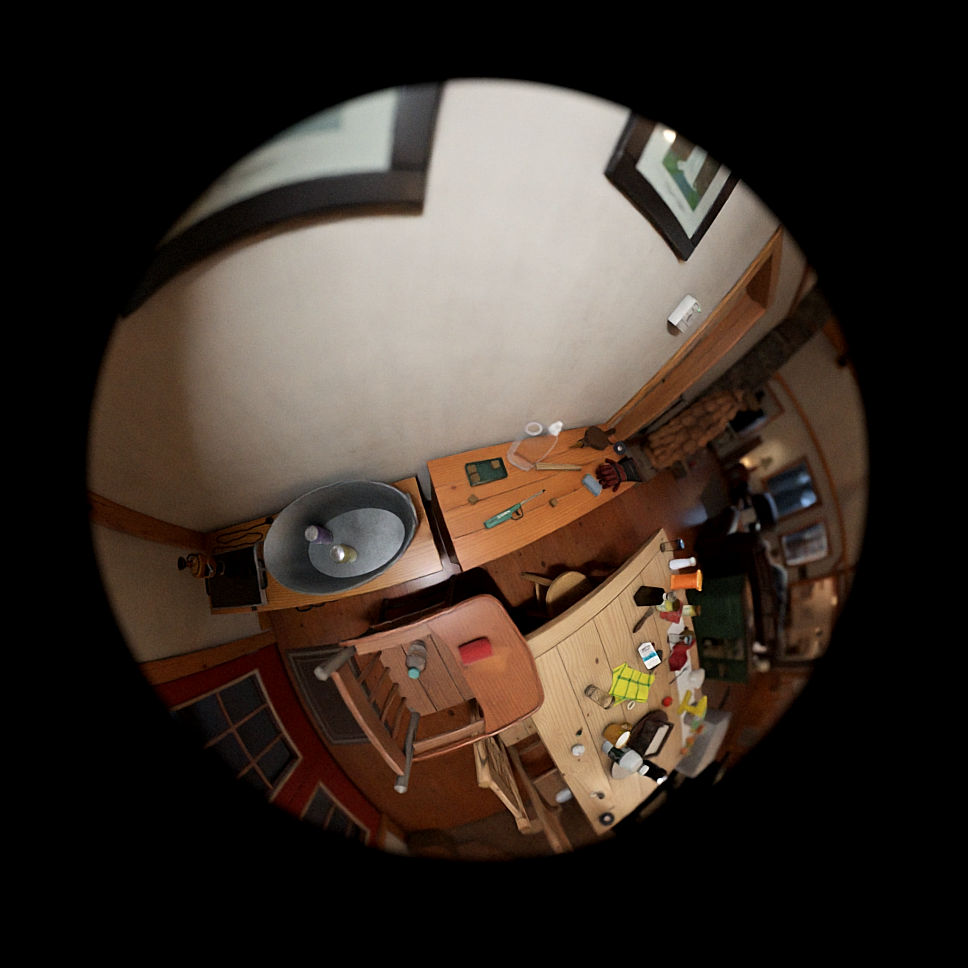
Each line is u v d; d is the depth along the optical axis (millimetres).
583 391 722
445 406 545
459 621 466
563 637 507
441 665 531
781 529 1498
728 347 645
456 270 229
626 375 701
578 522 1559
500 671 412
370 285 204
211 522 431
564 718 354
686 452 1488
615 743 230
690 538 1802
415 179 80
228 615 439
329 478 617
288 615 798
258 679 375
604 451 1005
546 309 344
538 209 147
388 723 623
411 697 444
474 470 756
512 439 909
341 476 640
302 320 195
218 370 154
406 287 230
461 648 405
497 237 189
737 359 928
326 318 215
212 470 286
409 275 214
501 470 805
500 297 298
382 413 470
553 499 777
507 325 364
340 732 479
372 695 316
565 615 555
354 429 474
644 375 745
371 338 287
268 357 207
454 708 772
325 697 598
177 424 139
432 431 630
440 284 245
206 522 410
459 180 97
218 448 260
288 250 98
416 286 235
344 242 130
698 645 1056
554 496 806
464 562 625
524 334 398
